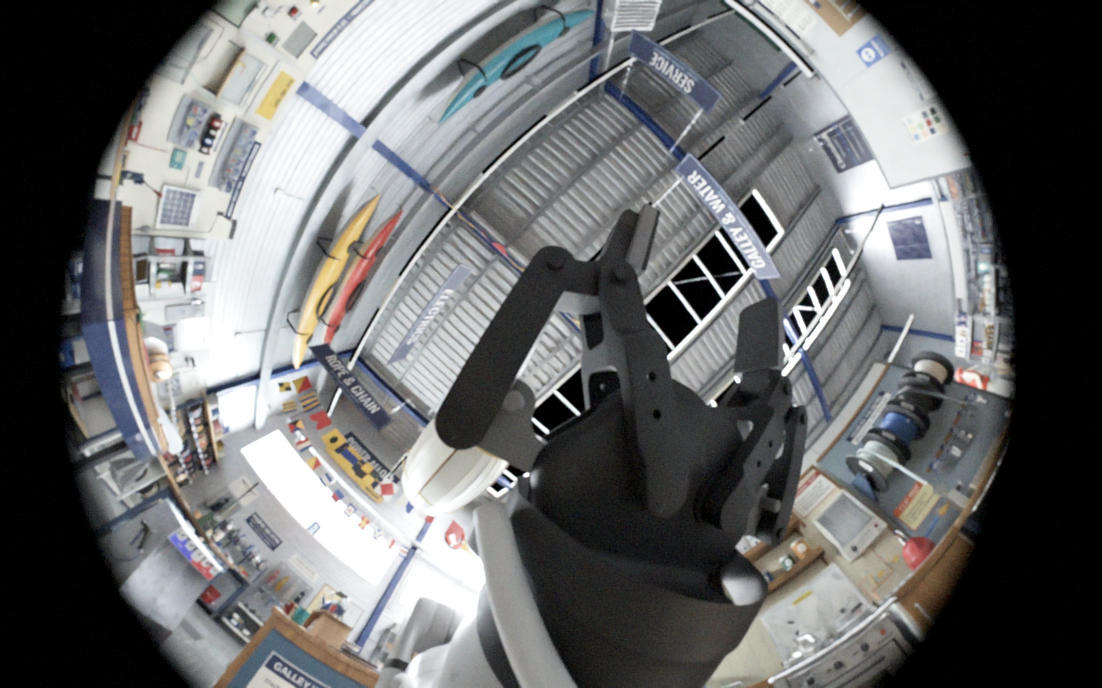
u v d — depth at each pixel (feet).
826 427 3.645
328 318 11.100
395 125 6.781
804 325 15.245
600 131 12.951
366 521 12.463
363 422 20.503
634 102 11.112
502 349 0.168
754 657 1.481
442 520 19.297
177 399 4.032
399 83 5.123
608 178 14.264
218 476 6.756
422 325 7.858
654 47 4.031
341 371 8.823
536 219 15.305
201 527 2.058
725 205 5.601
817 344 15.360
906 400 1.515
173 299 2.704
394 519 15.837
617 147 13.334
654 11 4.106
